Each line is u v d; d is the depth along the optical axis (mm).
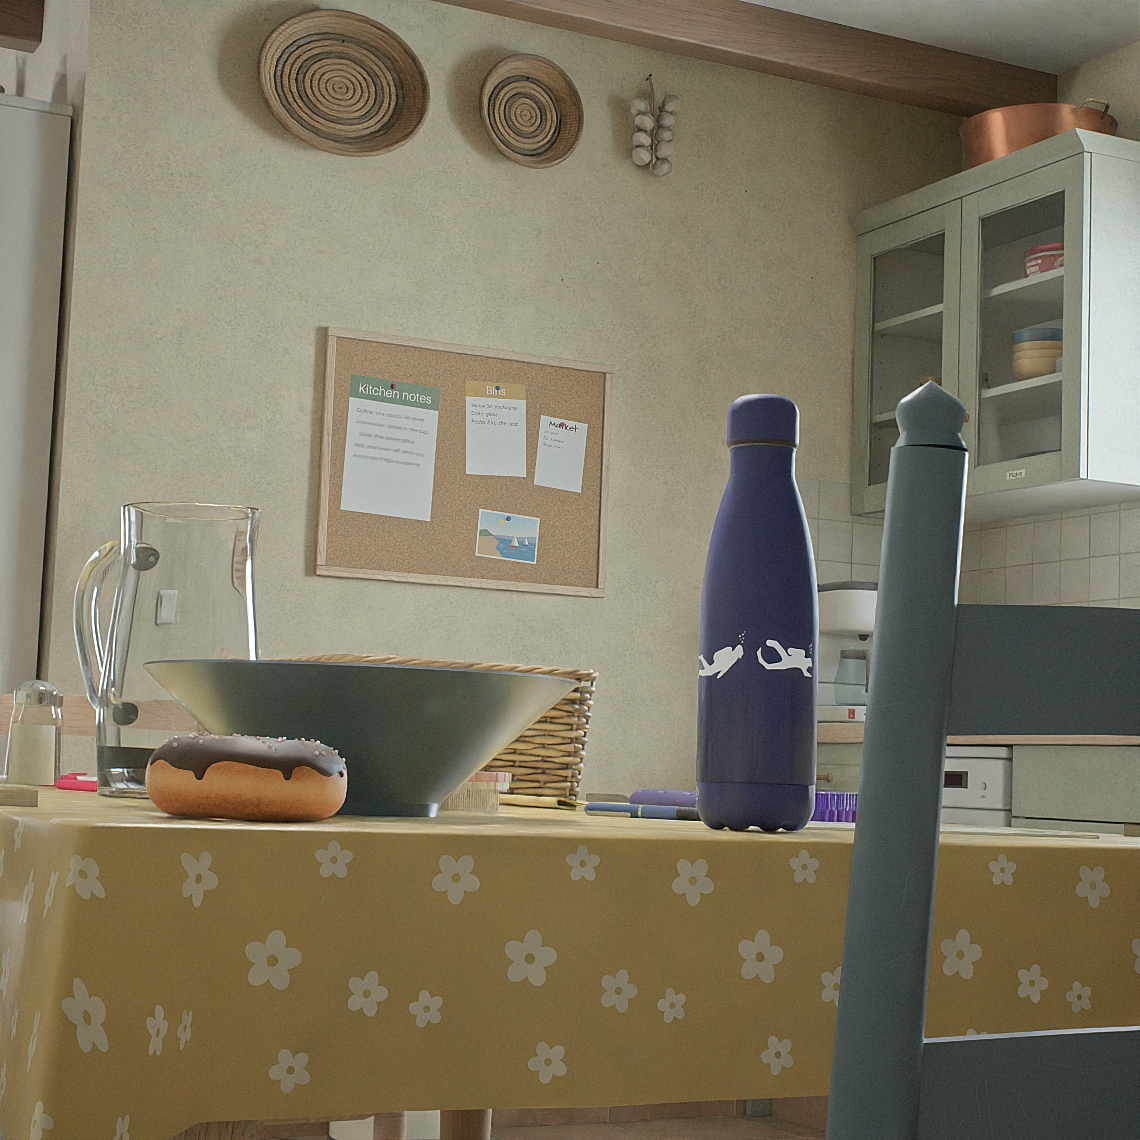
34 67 4740
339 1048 943
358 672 1150
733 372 4919
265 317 4395
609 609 4722
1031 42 4756
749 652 1192
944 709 741
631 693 4732
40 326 4220
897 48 4754
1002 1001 1118
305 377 4426
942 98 4808
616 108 4824
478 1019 978
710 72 4950
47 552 4228
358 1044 949
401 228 4553
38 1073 885
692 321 4878
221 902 927
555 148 4715
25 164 4230
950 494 738
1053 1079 767
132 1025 899
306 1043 936
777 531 1205
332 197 4484
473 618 4565
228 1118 916
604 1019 1001
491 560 4582
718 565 1212
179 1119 906
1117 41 4729
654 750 4749
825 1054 1059
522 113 4694
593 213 4776
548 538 4650
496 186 4667
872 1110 732
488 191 4657
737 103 4979
